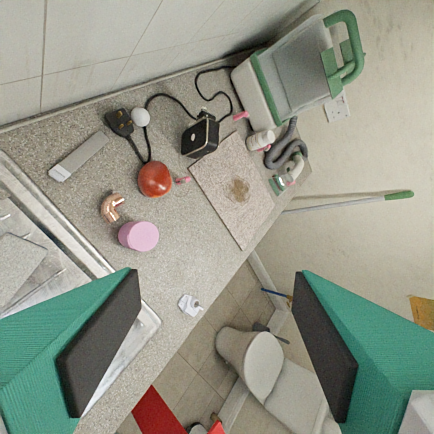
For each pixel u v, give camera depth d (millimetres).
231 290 1949
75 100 438
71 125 440
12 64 254
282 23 741
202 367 1712
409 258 1110
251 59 650
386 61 730
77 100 443
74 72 340
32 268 370
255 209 803
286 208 1412
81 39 277
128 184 511
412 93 739
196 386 1669
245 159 775
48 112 416
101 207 456
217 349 1785
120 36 315
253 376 1437
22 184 386
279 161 886
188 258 614
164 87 581
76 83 376
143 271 527
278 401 1537
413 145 822
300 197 1290
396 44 693
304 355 1880
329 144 1005
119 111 460
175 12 333
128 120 493
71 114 440
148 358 529
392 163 900
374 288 1376
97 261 460
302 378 1584
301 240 1511
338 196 1138
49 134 416
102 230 471
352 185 1057
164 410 769
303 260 1631
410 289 1219
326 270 1543
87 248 448
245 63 670
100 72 384
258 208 814
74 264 438
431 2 606
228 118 738
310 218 1342
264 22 622
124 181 505
